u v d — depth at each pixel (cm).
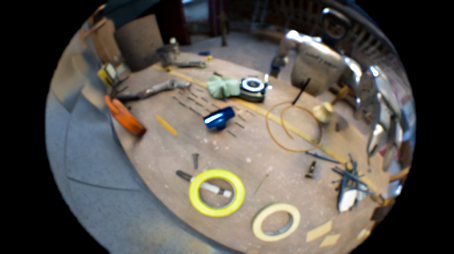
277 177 23.6
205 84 41.2
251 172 24.6
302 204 19.1
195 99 37.1
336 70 25.9
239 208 20.0
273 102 36.1
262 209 18.8
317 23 268.7
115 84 51.3
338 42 313.1
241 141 28.9
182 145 28.3
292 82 44.6
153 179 22.9
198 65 48.7
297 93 39.1
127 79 51.7
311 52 27.4
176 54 47.3
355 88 22.0
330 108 28.1
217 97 34.7
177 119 32.8
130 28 25.3
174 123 32.0
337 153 25.5
